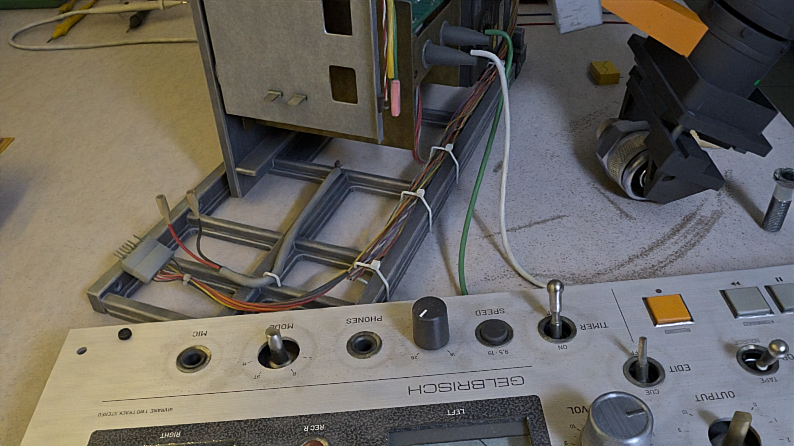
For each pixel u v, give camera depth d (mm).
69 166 521
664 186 431
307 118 401
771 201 427
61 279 418
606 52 657
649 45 453
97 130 564
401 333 288
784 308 279
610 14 734
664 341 273
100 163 523
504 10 539
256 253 433
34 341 377
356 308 302
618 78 601
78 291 409
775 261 414
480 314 293
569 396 256
